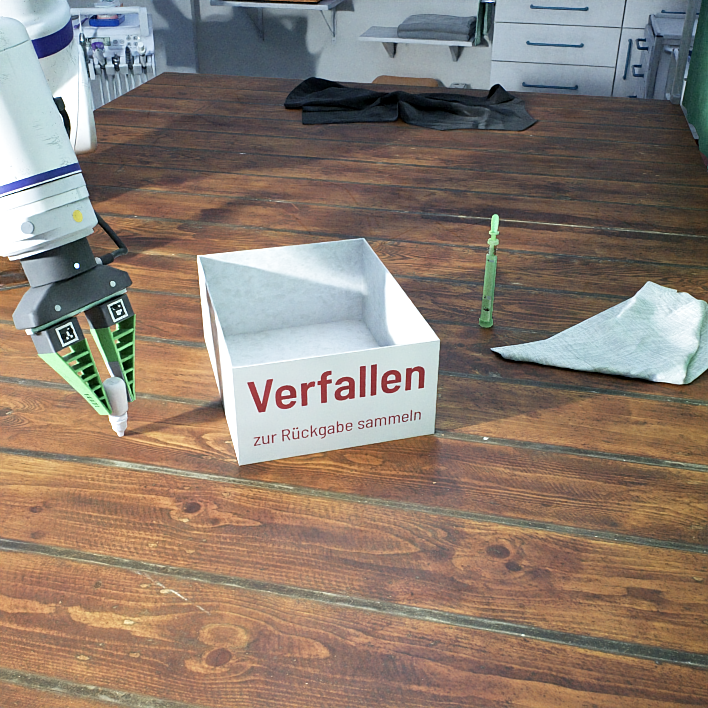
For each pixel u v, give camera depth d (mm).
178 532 757
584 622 672
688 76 1994
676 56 2752
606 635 661
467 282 1196
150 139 1771
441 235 1340
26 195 757
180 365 1001
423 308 1128
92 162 1640
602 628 666
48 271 792
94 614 676
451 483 818
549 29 3919
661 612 681
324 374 815
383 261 1255
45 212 765
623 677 627
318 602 688
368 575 714
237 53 4707
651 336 1047
